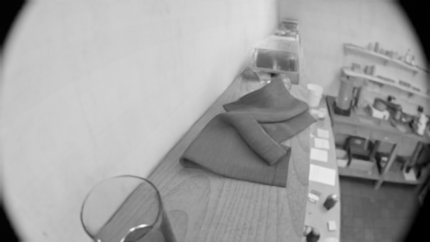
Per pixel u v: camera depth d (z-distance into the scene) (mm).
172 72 327
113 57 206
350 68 1980
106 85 205
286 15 2006
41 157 135
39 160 133
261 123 377
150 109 291
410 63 1479
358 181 2118
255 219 228
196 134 394
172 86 335
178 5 298
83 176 188
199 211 244
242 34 673
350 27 1730
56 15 119
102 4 166
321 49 2040
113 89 217
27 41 100
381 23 1483
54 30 124
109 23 185
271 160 297
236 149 326
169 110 340
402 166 1822
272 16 1395
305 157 316
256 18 855
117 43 206
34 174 126
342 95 1744
